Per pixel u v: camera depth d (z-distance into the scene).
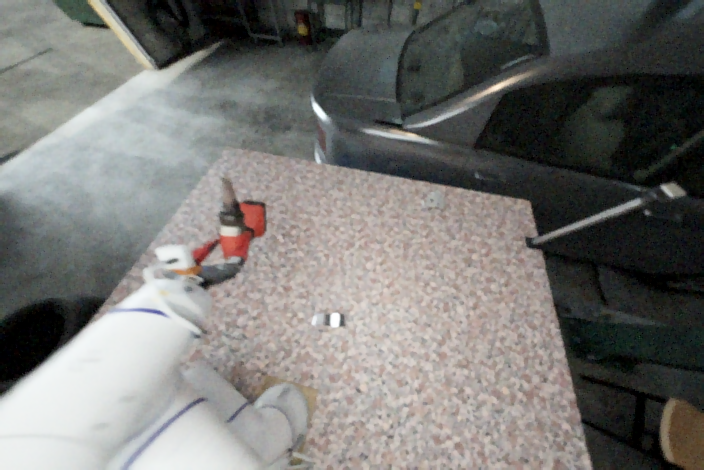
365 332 0.667
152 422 0.211
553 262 1.721
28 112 2.682
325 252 0.802
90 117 2.638
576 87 0.706
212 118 2.643
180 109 2.734
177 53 3.480
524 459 0.527
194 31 3.665
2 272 1.652
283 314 0.692
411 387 0.598
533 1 0.858
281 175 0.995
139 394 0.174
